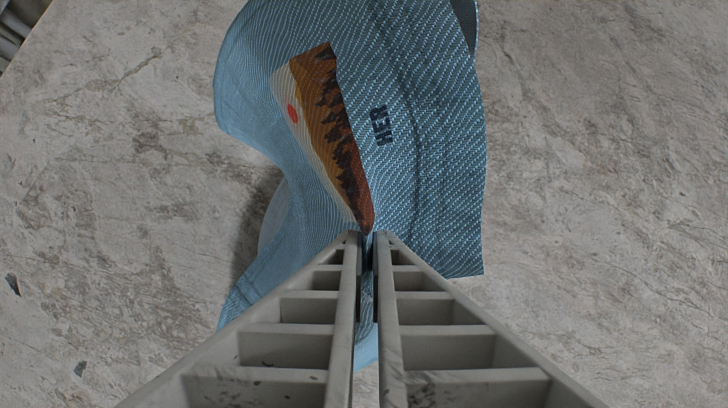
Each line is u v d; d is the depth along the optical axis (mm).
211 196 376
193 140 379
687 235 379
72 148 377
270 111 184
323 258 129
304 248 213
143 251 371
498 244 376
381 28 142
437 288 113
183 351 366
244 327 93
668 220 380
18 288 367
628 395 368
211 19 387
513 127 384
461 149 148
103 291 368
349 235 147
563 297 374
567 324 372
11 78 381
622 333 372
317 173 166
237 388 77
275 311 105
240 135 295
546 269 375
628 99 388
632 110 387
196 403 78
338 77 146
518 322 372
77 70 383
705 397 368
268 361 93
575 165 382
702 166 385
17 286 367
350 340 89
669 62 392
